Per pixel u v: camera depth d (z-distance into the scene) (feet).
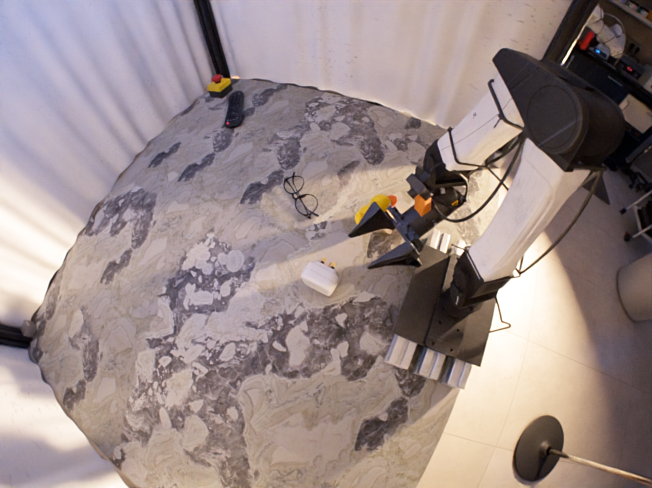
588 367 3.117
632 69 3.057
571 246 4.248
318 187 2.044
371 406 1.370
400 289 1.680
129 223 1.963
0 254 1.148
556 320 3.604
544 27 1.050
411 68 2.003
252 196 2.024
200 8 1.887
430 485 2.649
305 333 1.574
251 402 1.387
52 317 1.563
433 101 2.200
